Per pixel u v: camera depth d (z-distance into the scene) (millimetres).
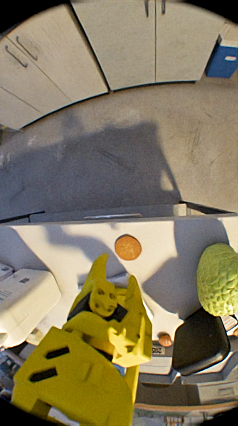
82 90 805
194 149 929
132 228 216
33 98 746
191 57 502
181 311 229
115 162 1077
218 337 113
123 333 59
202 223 191
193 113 865
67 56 470
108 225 223
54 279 271
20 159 1280
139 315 83
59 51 422
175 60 546
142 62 582
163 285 224
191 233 198
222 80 726
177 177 1001
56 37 333
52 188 1248
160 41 418
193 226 195
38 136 1178
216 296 119
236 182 899
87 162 1125
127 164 1061
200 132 888
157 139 973
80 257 249
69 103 935
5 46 273
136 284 138
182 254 207
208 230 191
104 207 1170
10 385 681
